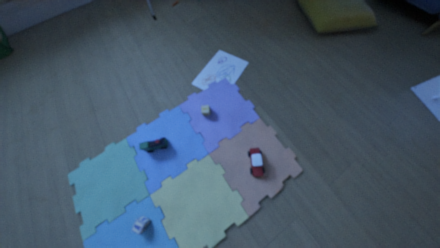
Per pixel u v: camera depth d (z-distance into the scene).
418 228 0.463
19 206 0.514
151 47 0.819
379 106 0.644
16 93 0.720
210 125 0.616
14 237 0.475
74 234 0.478
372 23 0.772
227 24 0.880
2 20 0.848
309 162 0.558
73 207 0.511
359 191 0.513
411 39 0.810
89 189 0.526
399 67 0.730
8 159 0.584
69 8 0.992
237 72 0.732
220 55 0.779
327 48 0.788
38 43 0.869
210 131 0.605
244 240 0.466
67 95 0.706
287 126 0.617
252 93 0.683
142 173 0.546
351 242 0.455
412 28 0.847
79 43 0.855
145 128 0.617
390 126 0.606
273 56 0.770
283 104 0.657
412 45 0.791
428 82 0.609
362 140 0.585
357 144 0.580
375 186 0.517
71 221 0.494
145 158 0.568
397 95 0.665
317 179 0.533
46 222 0.493
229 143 0.585
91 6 1.007
